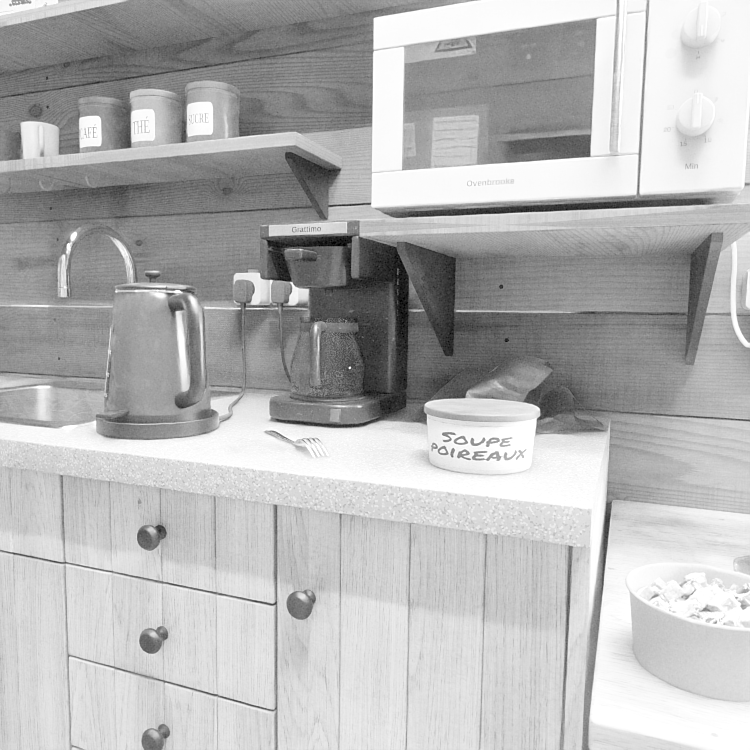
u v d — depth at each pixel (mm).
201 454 829
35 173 1416
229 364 1474
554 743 695
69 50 1496
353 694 781
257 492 760
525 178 826
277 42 1362
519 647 700
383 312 1146
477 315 1255
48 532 947
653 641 600
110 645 920
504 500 652
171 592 871
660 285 1132
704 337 1113
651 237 885
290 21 1330
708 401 1119
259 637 825
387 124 888
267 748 835
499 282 1235
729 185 744
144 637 854
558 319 1200
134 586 894
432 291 1122
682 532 1007
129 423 916
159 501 867
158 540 840
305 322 1067
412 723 755
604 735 534
